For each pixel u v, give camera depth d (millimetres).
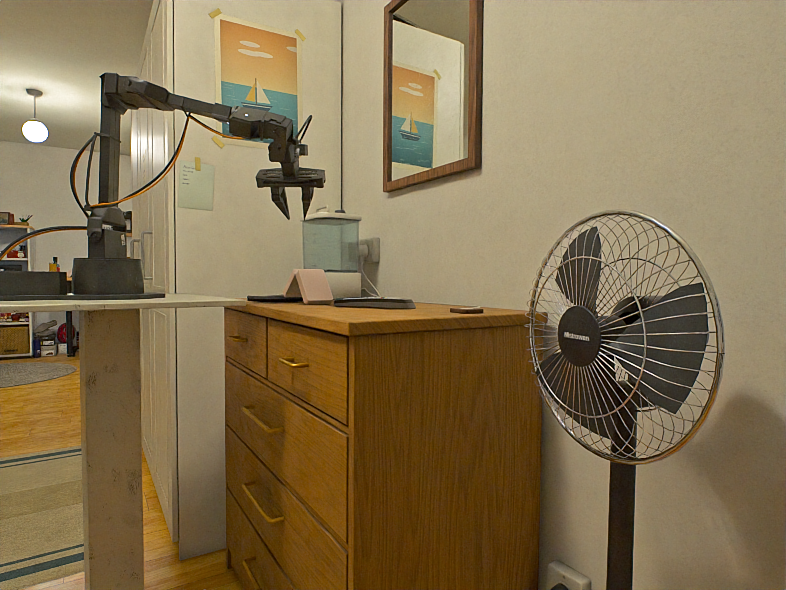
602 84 922
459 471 914
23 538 1715
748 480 725
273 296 1303
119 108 1017
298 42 1744
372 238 1620
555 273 1022
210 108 1000
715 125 757
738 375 735
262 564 1227
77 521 1839
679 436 811
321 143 1806
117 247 1028
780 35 683
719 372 498
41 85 3945
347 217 1493
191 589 1454
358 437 799
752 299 718
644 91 852
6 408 3406
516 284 1116
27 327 5442
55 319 5909
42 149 5779
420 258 1436
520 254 1104
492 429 954
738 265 733
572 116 980
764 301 705
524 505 1009
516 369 982
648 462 581
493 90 1169
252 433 1283
